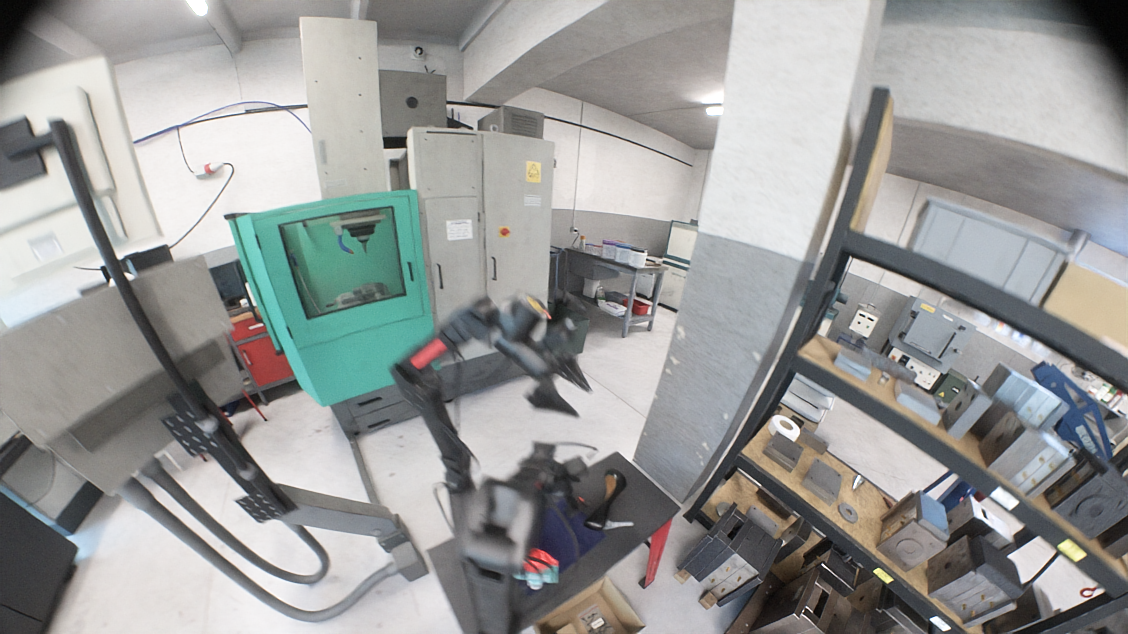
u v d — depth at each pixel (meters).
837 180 0.599
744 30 0.484
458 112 2.028
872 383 0.704
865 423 2.278
